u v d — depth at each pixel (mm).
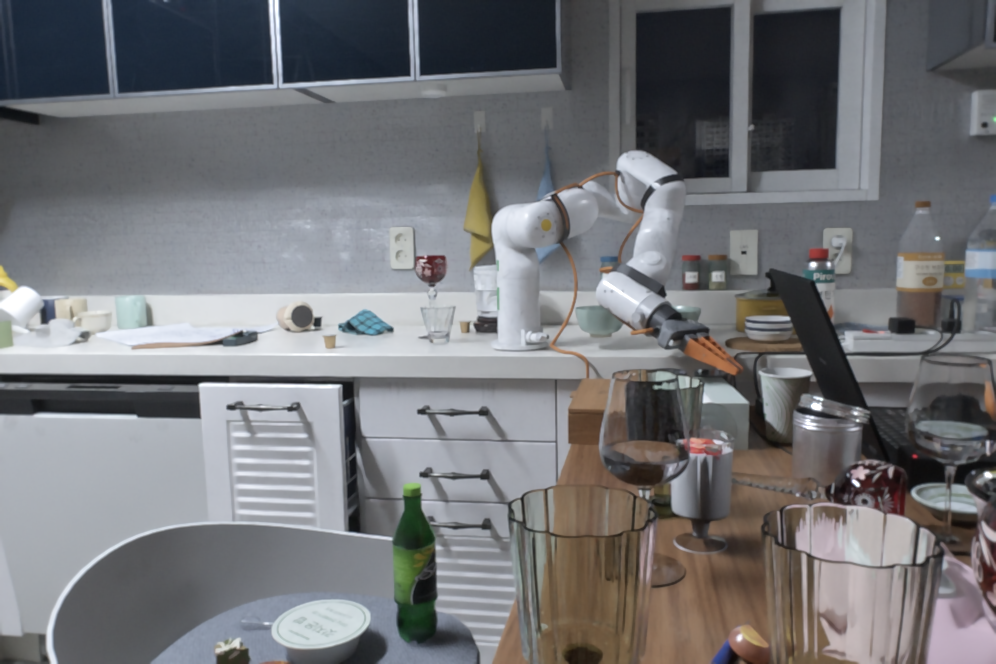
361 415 1693
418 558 1063
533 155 2127
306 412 1595
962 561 774
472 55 1787
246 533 1270
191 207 2319
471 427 1654
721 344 1683
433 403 1661
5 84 1998
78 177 2369
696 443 816
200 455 1692
